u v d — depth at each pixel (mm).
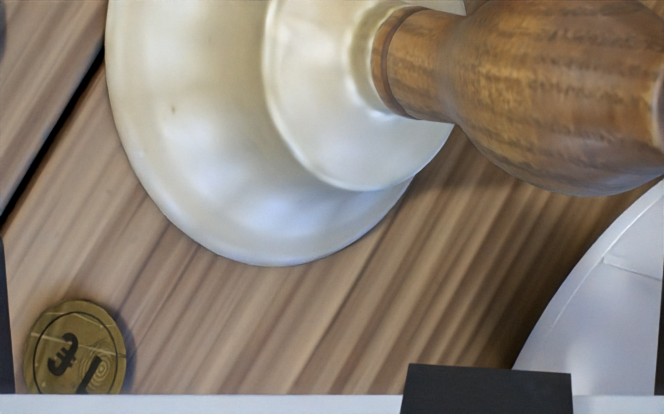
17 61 304
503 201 350
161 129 306
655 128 177
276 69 269
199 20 293
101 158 313
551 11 196
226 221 314
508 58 199
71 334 311
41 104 307
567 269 358
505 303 353
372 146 274
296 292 333
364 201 320
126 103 307
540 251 355
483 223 348
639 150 181
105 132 313
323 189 289
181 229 319
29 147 307
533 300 356
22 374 311
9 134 305
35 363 309
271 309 331
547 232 355
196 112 298
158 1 301
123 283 318
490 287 351
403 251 341
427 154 282
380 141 274
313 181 283
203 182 308
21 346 311
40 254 310
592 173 191
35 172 311
